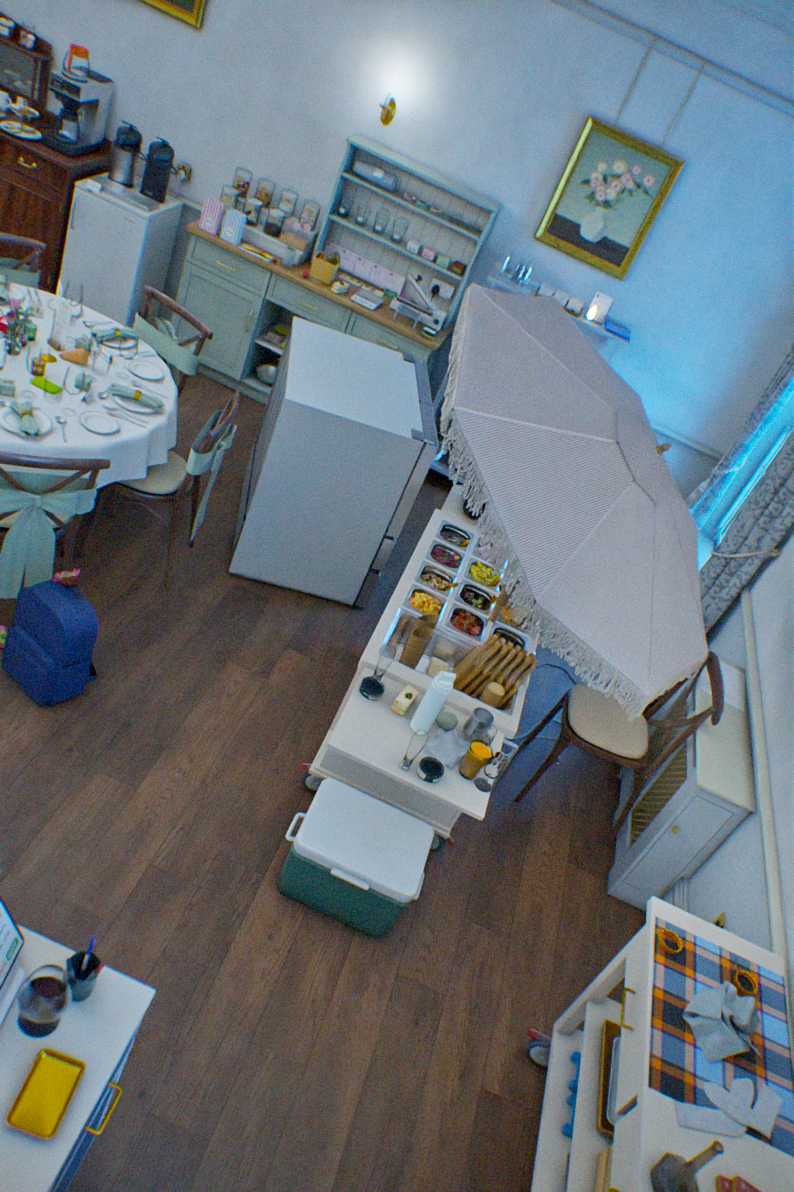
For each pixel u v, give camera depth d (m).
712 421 6.007
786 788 3.441
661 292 5.680
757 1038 2.604
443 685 3.049
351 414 4.254
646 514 3.171
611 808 4.452
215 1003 3.054
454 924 3.627
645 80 5.131
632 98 5.190
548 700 4.904
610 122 5.277
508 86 5.306
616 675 3.022
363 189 5.735
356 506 4.503
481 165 5.554
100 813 3.429
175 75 5.699
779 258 5.429
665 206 5.432
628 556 3.093
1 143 5.615
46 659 3.575
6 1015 1.983
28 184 5.708
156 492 4.201
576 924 3.846
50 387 3.965
